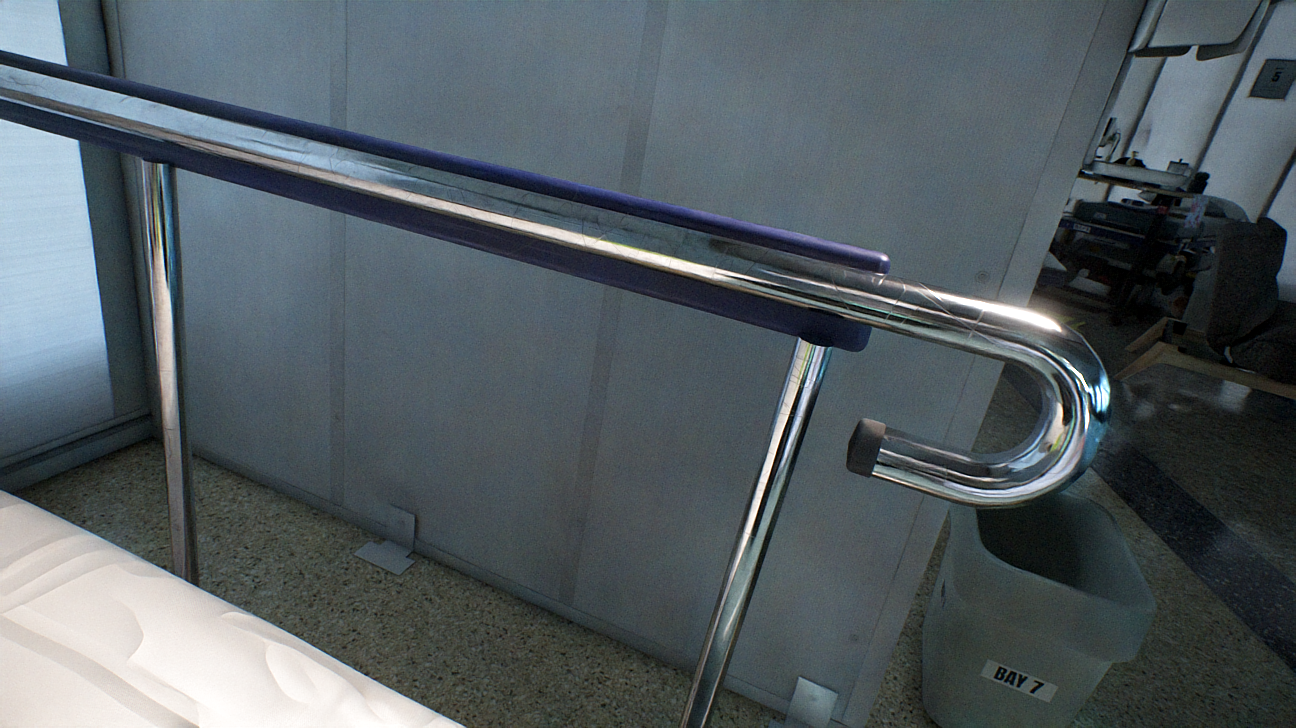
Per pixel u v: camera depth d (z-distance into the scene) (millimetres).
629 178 1090
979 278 942
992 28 859
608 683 1271
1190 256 5735
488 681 1235
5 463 1466
